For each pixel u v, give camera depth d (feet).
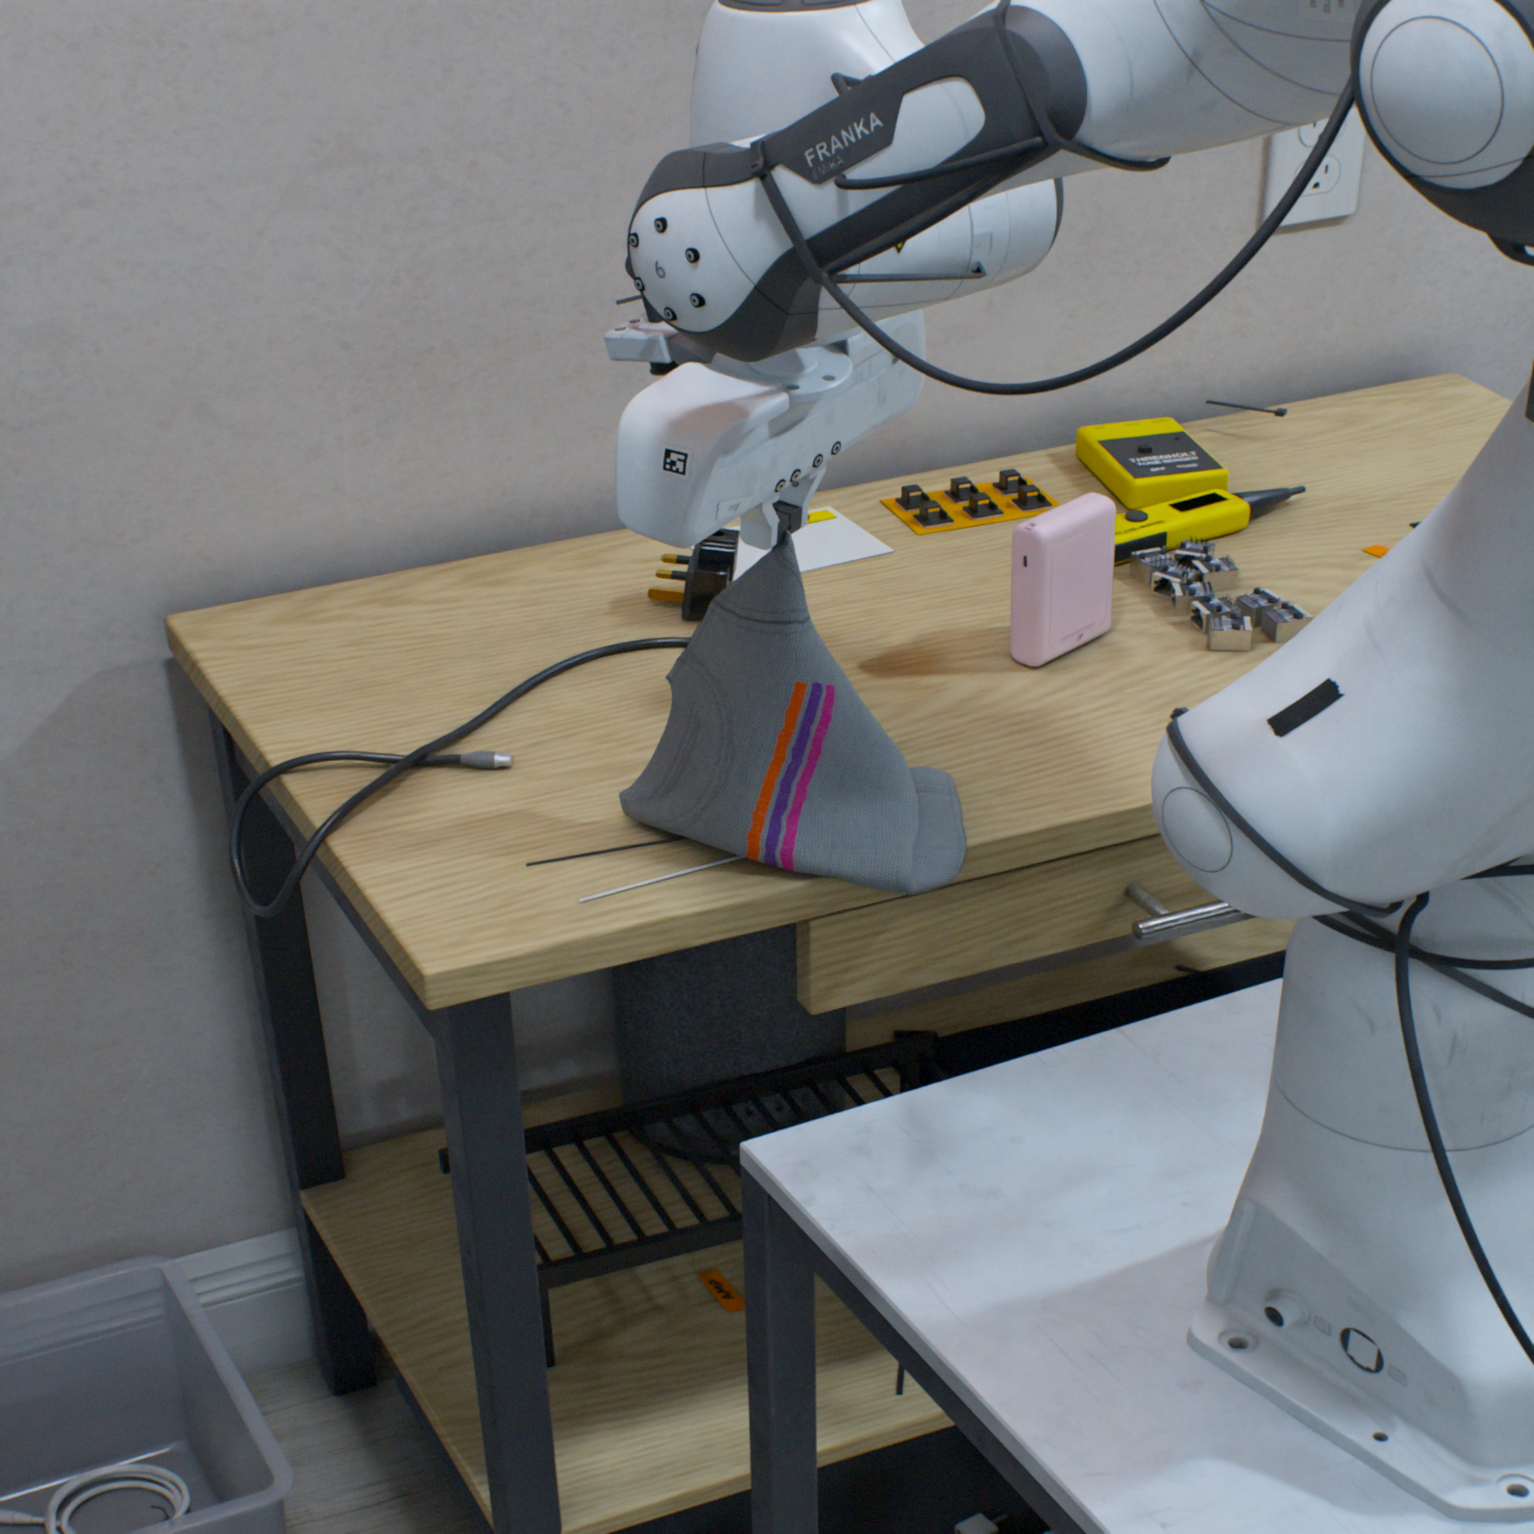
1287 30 3.069
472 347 5.672
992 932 5.038
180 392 5.475
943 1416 5.855
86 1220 6.583
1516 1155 3.806
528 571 5.813
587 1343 6.042
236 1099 6.554
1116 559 5.771
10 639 5.635
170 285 5.341
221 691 5.386
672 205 3.704
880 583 5.744
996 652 5.479
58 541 5.554
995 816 4.950
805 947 4.902
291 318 5.479
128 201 5.214
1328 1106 3.782
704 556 5.553
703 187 3.666
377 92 5.284
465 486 5.852
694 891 4.753
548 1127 6.216
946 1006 7.103
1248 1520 3.758
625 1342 6.043
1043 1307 4.129
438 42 5.276
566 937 4.638
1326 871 3.293
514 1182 4.967
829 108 3.471
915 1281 4.182
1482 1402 3.733
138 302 5.335
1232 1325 4.046
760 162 3.553
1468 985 3.609
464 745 5.192
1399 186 6.375
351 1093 6.684
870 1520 6.554
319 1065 6.311
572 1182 6.115
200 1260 6.779
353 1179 6.536
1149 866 5.102
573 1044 6.879
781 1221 4.439
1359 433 6.364
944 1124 4.509
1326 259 6.412
